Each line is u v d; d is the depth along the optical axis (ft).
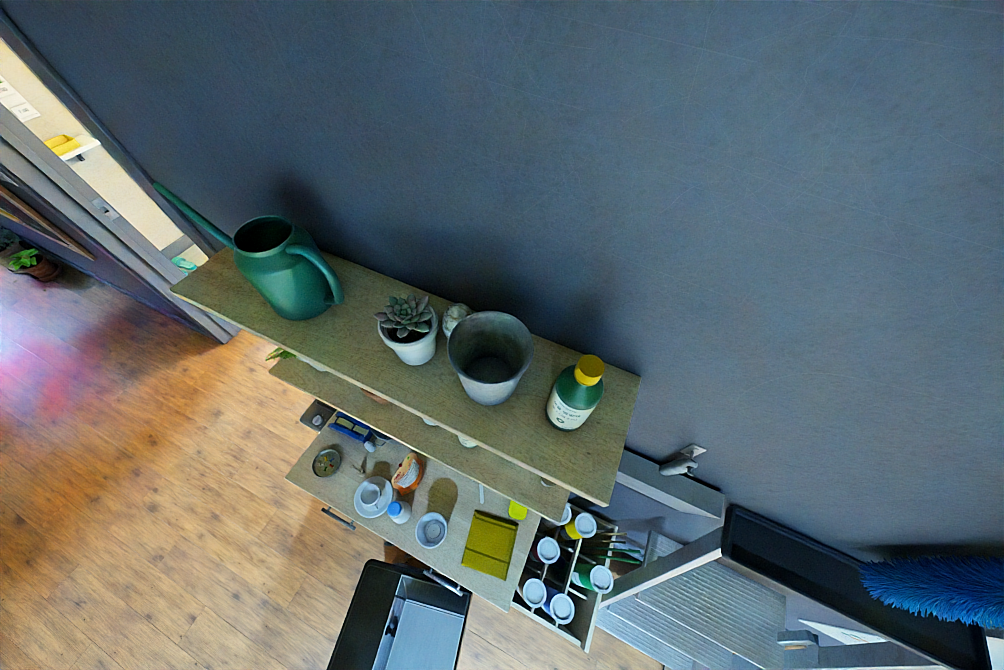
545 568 4.210
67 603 5.030
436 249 1.665
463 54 0.945
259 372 7.164
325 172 1.586
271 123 1.492
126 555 5.367
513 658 4.802
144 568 5.280
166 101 1.701
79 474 6.001
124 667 4.669
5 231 8.104
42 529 5.535
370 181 1.500
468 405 1.621
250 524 5.635
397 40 0.993
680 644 3.699
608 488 1.431
